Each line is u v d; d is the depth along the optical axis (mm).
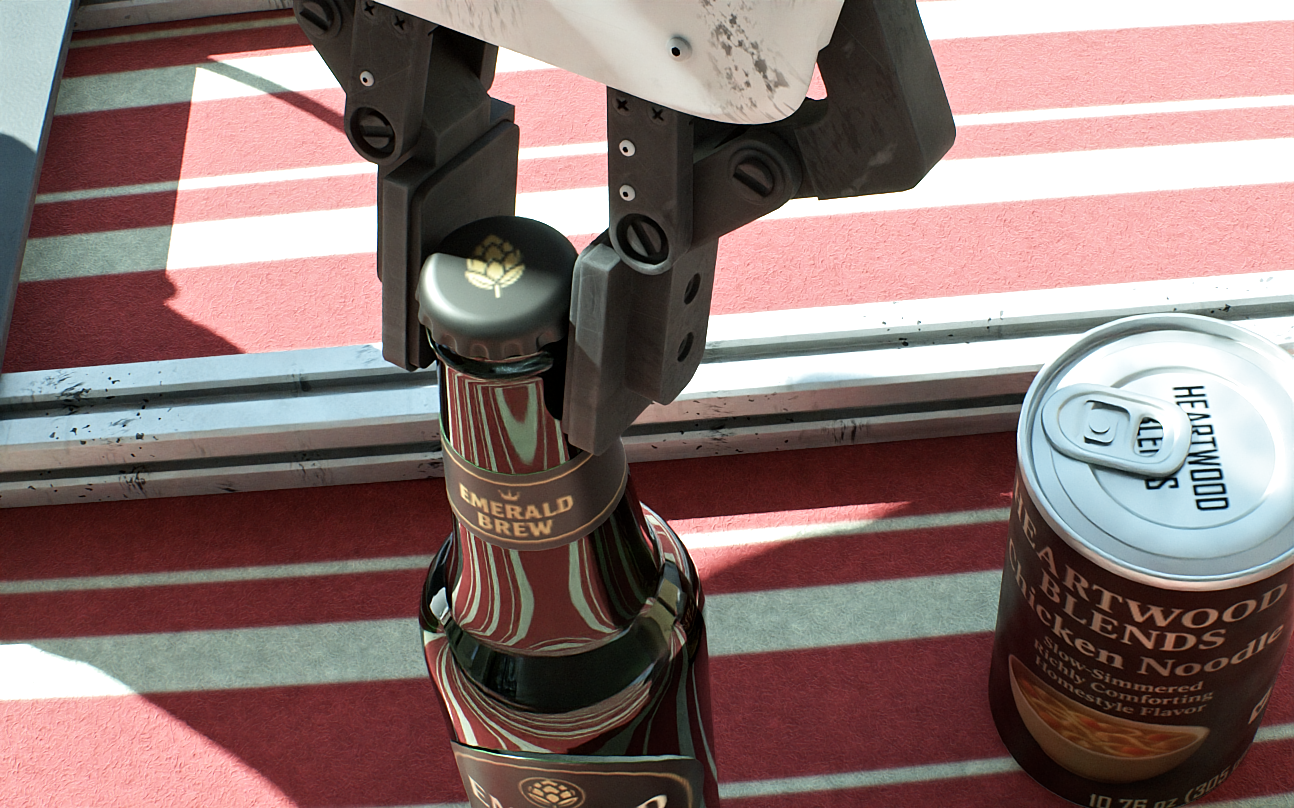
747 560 571
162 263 653
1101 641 455
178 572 574
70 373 584
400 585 569
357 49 322
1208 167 664
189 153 685
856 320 587
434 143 332
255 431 569
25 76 661
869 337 585
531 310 326
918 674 545
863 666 548
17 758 535
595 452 340
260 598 568
